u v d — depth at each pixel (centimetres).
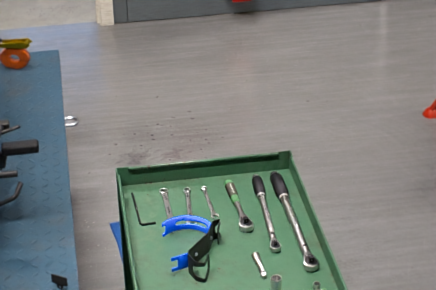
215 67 503.9
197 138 449.5
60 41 532.1
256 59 509.8
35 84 371.3
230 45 523.2
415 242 384.2
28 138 340.4
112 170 430.2
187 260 233.5
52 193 313.4
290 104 472.0
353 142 443.5
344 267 373.1
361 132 450.1
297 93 480.3
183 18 551.2
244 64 505.7
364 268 372.3
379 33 530.3
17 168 325.5
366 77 491.5
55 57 388.6
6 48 379.3
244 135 450.6
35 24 549.9
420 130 450.3
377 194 410.7
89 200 412.5
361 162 430.3
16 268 283.6
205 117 464.3
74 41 531.7
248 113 466.2
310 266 231.8
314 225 244.9
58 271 282.0
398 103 470.3
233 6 552.5
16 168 325.5
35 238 294.8
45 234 296.2
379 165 428.1
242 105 472.4
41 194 313.1
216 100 476.8
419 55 509.0
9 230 298.3
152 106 473.8
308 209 249.7
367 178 420.3
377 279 366.9
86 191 417.8
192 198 258.1
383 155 434.3
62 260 286.0
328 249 231.3
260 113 466.0
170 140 448.7
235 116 464.3
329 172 424.7
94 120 464.6
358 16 547.8
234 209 253.8
